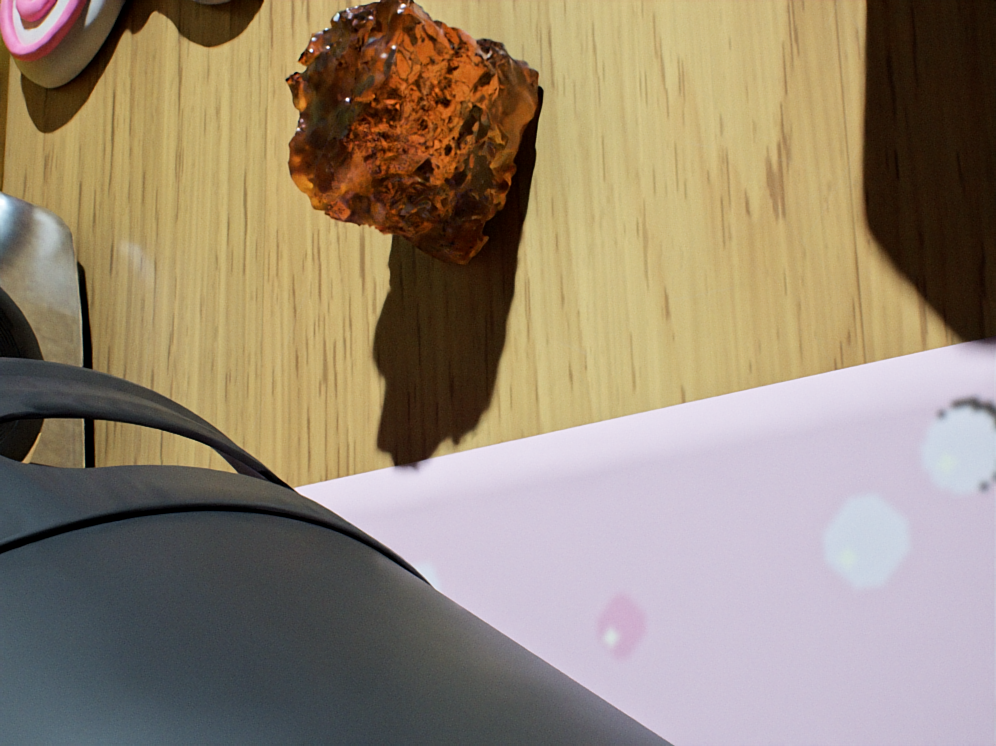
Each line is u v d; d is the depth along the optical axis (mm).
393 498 331
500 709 183
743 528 280
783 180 290
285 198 370
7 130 445
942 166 272
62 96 432
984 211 266
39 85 440
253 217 375
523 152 329
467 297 330
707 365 292
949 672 253
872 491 267
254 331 367
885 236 276
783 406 281
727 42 304
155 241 396
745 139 297
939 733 252
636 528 294
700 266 297
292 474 350
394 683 182
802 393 279
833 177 284
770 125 294
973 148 269
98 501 209
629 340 303
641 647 288
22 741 170
